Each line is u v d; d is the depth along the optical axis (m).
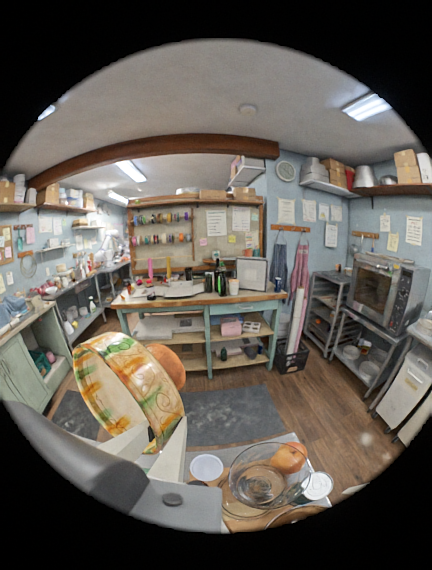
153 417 0.103
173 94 0.677
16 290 1.096
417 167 0.546
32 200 1.052
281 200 1.757
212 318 1.897
